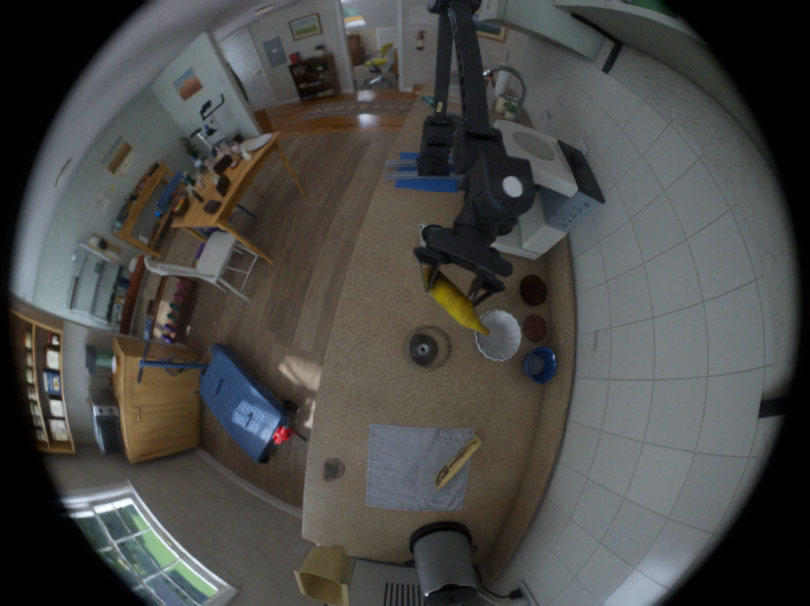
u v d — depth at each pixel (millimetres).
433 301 517
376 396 457
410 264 545
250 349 1366
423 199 606
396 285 529
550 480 310
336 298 1471
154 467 456
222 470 994
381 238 567
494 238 246
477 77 175
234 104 1331
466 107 204
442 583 152
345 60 1863
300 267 1545
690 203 87
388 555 313
